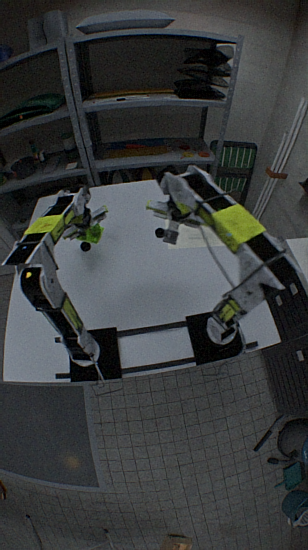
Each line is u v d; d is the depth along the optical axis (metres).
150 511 0.790
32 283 0.314
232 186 1.905
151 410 1.254
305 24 0.480
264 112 1.315
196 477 0.980
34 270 0.323
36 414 1.123
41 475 0.834
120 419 1.200
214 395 1.330
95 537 0.540
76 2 0.364
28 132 1.114
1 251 1.403
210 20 0.638
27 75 0.730
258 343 0.698
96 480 0.906
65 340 0.481
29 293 0.325
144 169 1.528
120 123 1.284
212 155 1.323
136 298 0.773
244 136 1.525
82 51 0.709
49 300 0.342
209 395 1.329
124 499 0.838
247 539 0.556
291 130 1.092
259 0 0.425
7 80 0.687
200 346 0.649
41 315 0.704
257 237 0.316
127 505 0.807
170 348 0.680
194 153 1.321
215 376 1.407
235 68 0.723
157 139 1.417
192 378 1.395
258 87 1.115
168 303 0.770
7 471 0.754
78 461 0.975
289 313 1.031
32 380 0.569
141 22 0.499
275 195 1.594
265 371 1.427
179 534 0.648
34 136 1.163
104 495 0.838
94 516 0.695
